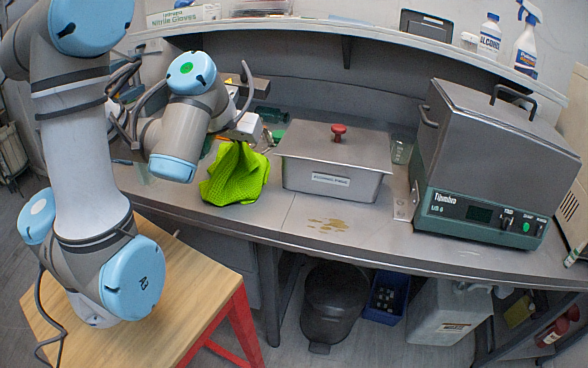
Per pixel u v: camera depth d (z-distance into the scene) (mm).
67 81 126
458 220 453
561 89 565
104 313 304
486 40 449
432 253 466
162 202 557
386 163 512
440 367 973
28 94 1351
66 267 199
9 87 1365
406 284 1276
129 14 142
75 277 192
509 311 924
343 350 1095
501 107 404
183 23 621
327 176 540
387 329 1167
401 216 533
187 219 564
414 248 476
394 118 880
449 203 449
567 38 430
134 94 660
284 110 925
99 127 171
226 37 869
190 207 546
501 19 535
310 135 584
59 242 173
